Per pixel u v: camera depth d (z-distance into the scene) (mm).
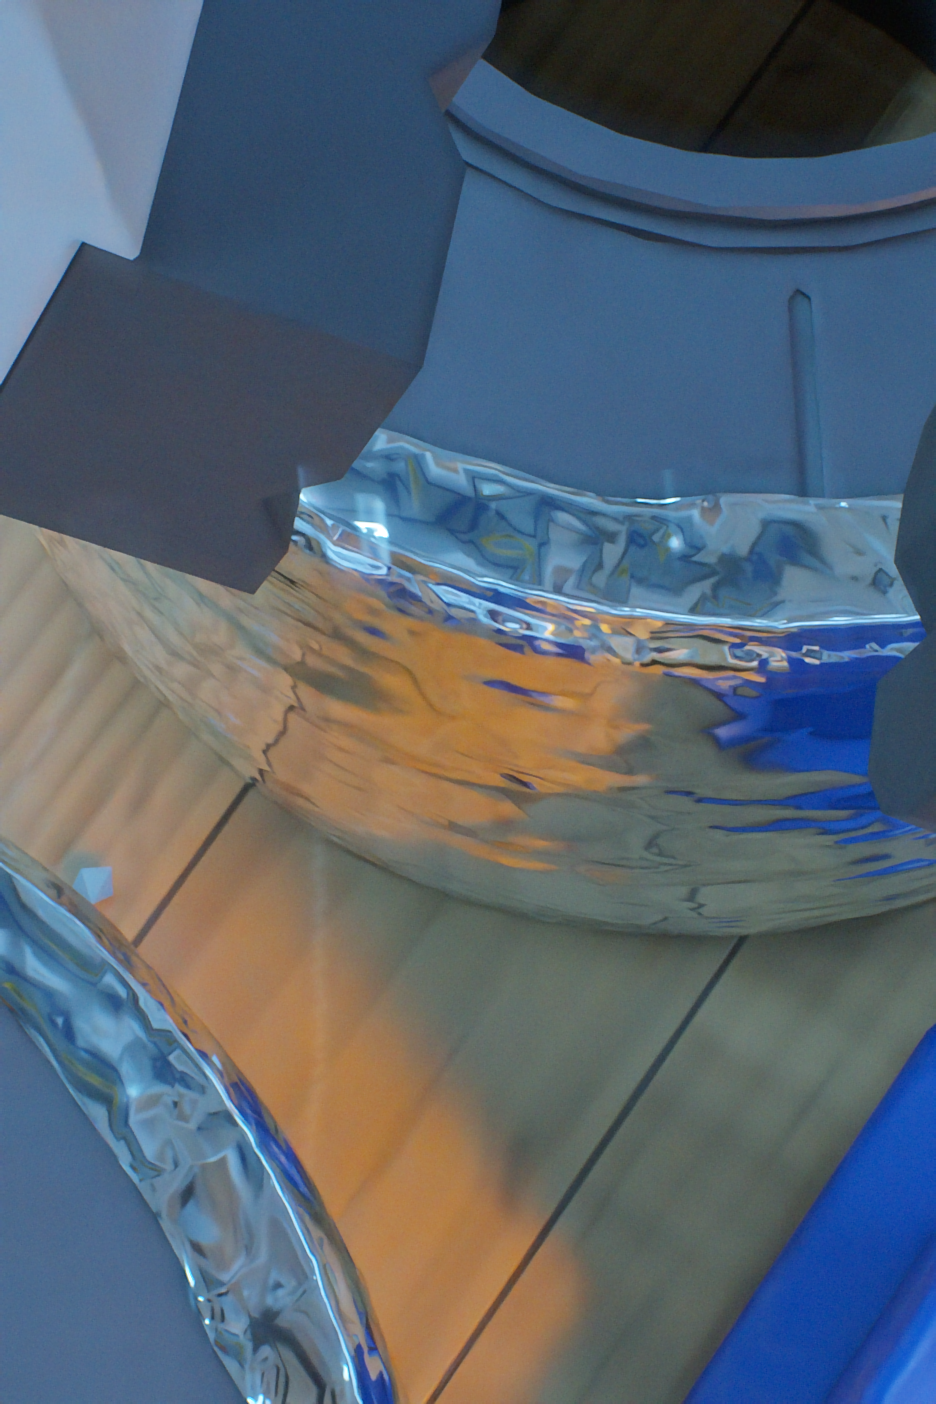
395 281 104
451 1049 358
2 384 108
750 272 274
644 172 273
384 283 104
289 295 103
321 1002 359
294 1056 358
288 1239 256
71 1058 259
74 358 106
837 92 383
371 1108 356
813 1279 344
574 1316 351
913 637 270
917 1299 272
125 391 107
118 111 98
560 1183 355
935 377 272
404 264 105
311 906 361
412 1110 356
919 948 360
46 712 366
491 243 275
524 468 270
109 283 102
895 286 274
